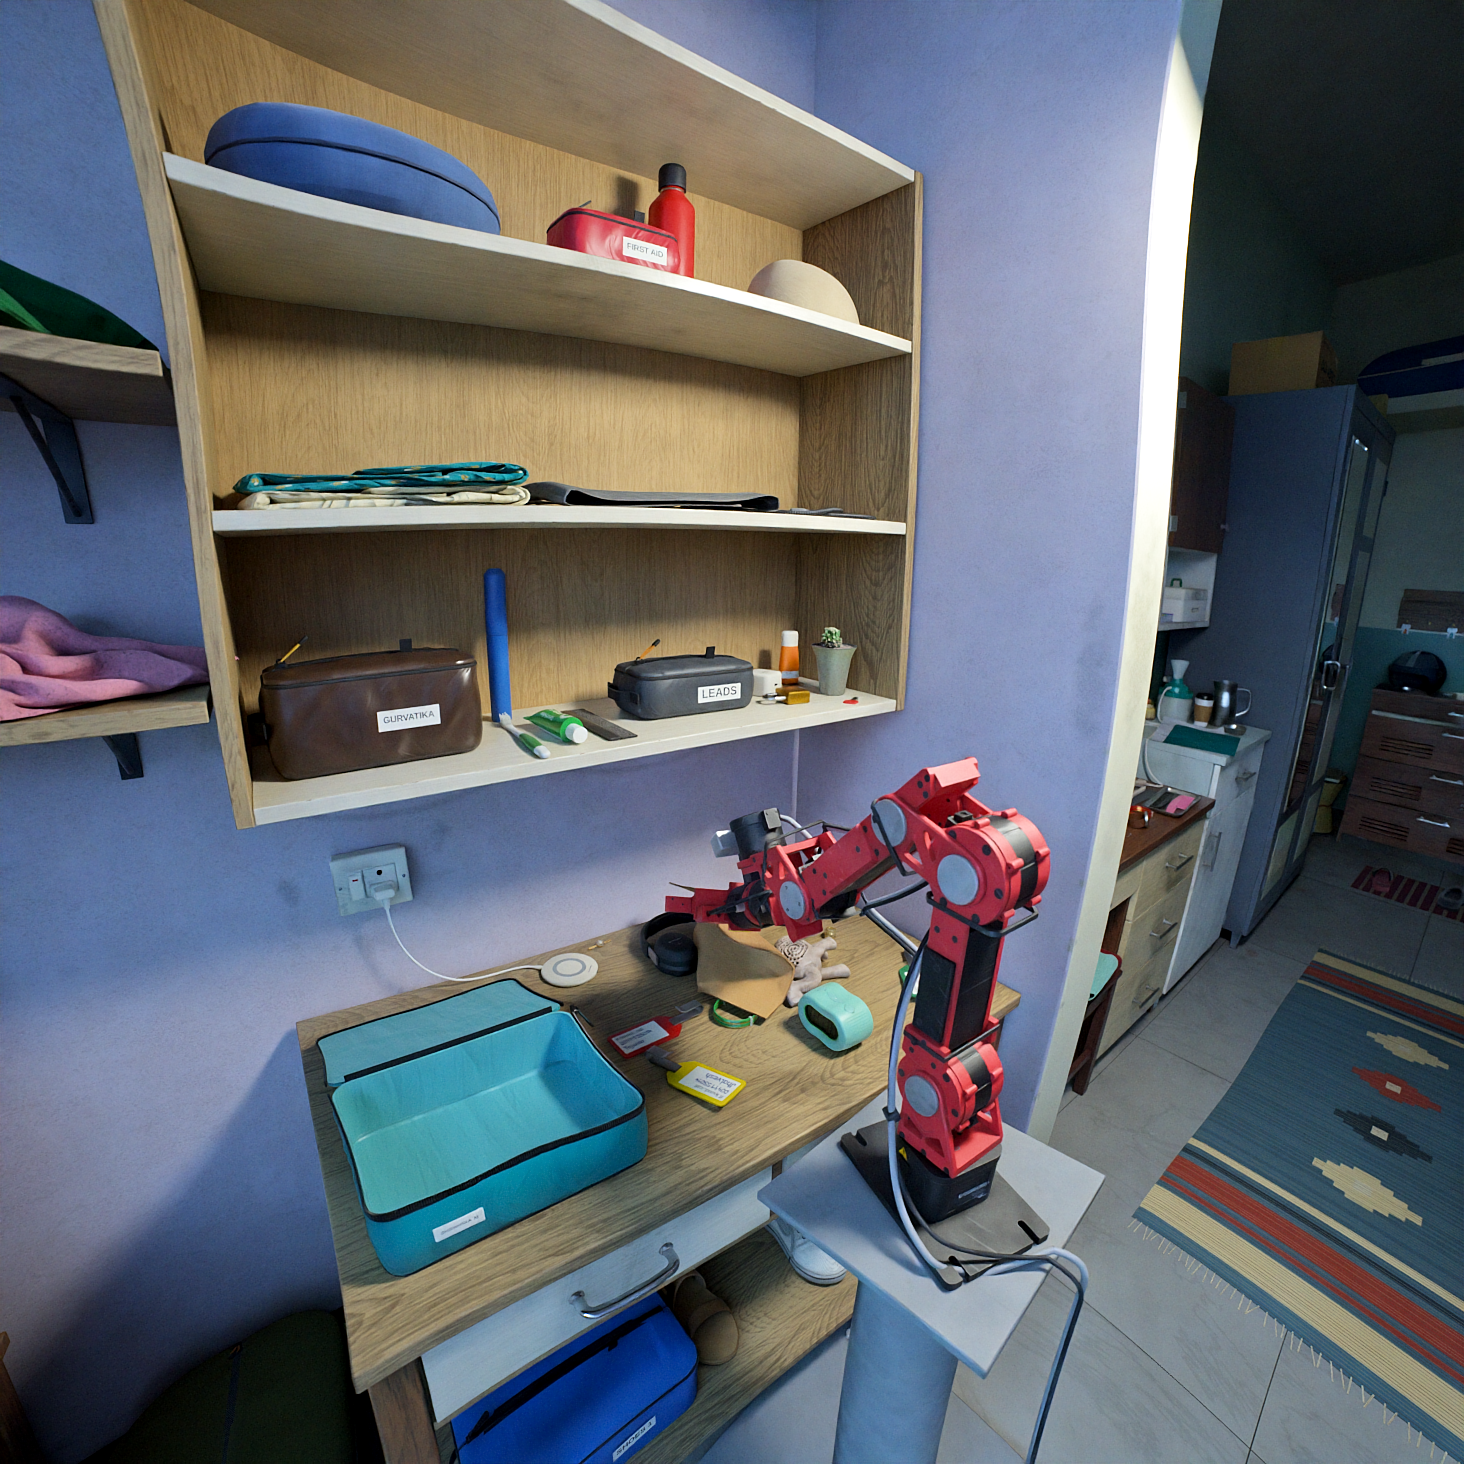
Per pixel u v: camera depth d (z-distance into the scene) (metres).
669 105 0.766
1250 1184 1.386
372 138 0.537
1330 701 2.425
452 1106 0.778
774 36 1.015
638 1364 0.870
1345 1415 0.993
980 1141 0.624
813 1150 0.719
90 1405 0.848
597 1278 0.646
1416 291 2.936
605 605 1.083
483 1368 0.580
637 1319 0.934
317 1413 0.799
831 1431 0.960
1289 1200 1.341
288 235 0.564
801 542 1.270
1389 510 3.141
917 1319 0.525
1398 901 2.656
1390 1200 1.337
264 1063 0.897
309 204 0.528
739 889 0.892
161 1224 0.849
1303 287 2.835
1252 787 2.167
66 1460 0.847
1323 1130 1.520
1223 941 2.429
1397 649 3.202
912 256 0.965
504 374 0.904
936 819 0.650
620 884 1.221
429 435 0.866
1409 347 2.701
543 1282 0.583
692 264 0.921
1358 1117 1.555
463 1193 0.583
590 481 1.020
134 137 0.457
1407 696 2.953
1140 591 0.851
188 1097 0.840
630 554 1.088
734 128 0.815
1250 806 2.200
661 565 1.126
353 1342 0.506
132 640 0.606
